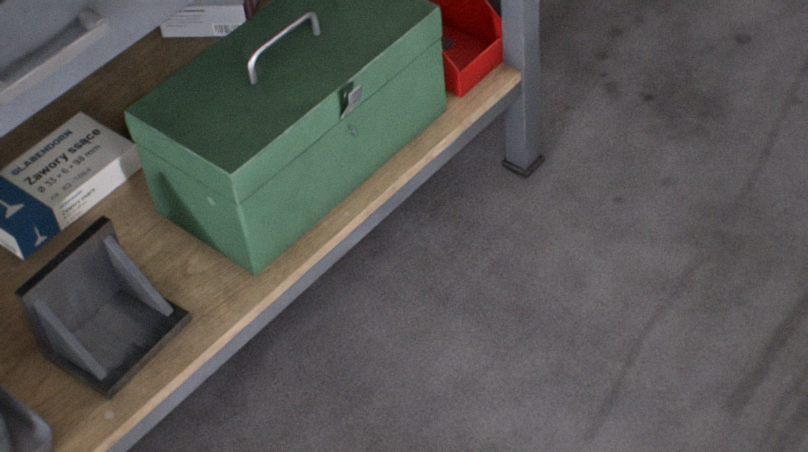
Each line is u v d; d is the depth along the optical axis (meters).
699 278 1.967
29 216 1.788
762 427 1.783
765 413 1.798
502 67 1.991
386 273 2.021
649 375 1.855
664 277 1.974
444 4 2.036
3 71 1.208
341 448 1.812
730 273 1.969
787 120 2.181
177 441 1.840
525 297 1.968
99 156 1.859
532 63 1.989
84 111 1.996
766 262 1.979
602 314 1.935
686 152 2.149
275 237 1.736
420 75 1.836
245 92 1.707
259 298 1.717
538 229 2.059
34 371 1.664
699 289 1.953
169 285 1.744
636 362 1.872
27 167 1.855
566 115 2.230
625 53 2.327
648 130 2.190
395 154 1.879
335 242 1.789
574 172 2.137
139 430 1.629
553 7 2.430
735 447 1.765
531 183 2.128
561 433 1.801
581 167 2.144
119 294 1.719
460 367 1.890
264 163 1.646
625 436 1.790
